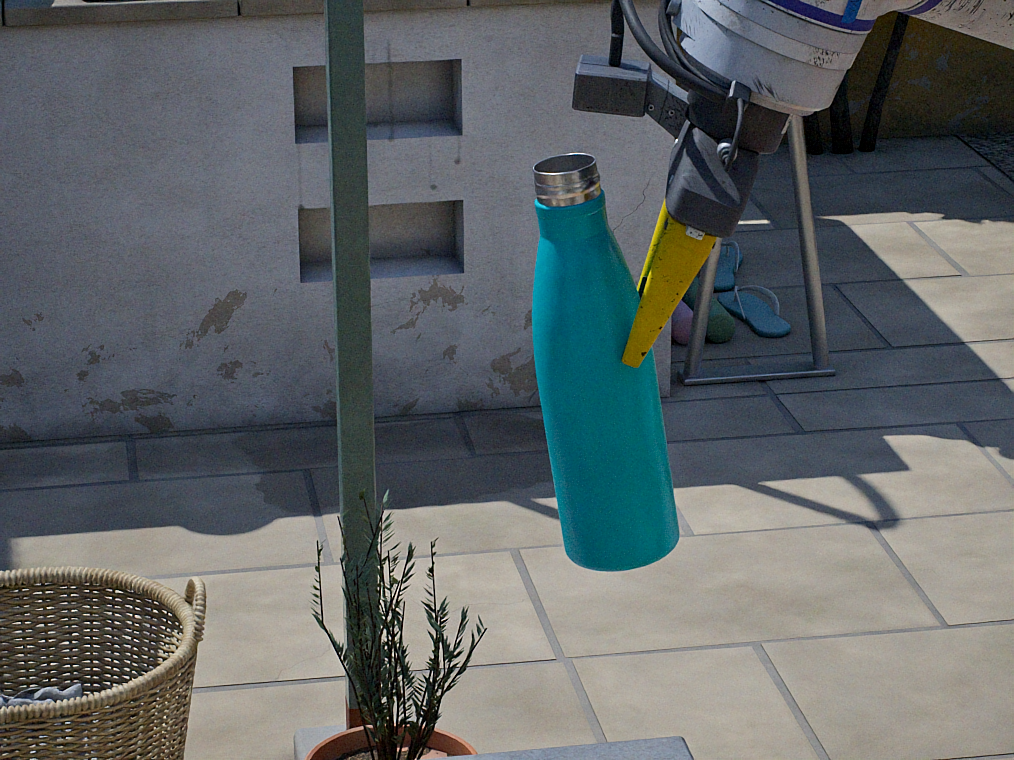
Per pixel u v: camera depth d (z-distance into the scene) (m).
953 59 6.474
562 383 1.497
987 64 6.495
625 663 3.793
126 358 4.601
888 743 3.560
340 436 3.257
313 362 4.666
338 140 3.117
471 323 4.693
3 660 3.493
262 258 4.579
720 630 3.895
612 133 4.612
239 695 3.704
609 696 3.695
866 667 3.776
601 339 1.484
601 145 4.616
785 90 1.411
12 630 3.490
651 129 4.622
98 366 4.597
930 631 3.888
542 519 4.289
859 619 3.928
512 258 4.662
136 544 4.203
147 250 4.537
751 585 4.043
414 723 3.065
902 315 5.241
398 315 4.663
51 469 4.502
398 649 3.094
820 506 4.334
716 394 4.828
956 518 4.282
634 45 4.561
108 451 4.578
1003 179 6.166
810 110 1.430
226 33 4.426
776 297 5.219
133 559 4.149
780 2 1.389
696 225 1.418
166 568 4.116
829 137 6.490
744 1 1.398
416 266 4.695
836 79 1.428
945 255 5.623
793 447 4.580
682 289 1.455
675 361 5.000
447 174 4.585
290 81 4.475
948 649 3.831
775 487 4.411
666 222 1.444
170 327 4.595
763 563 4.119
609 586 4.041
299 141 4.532
